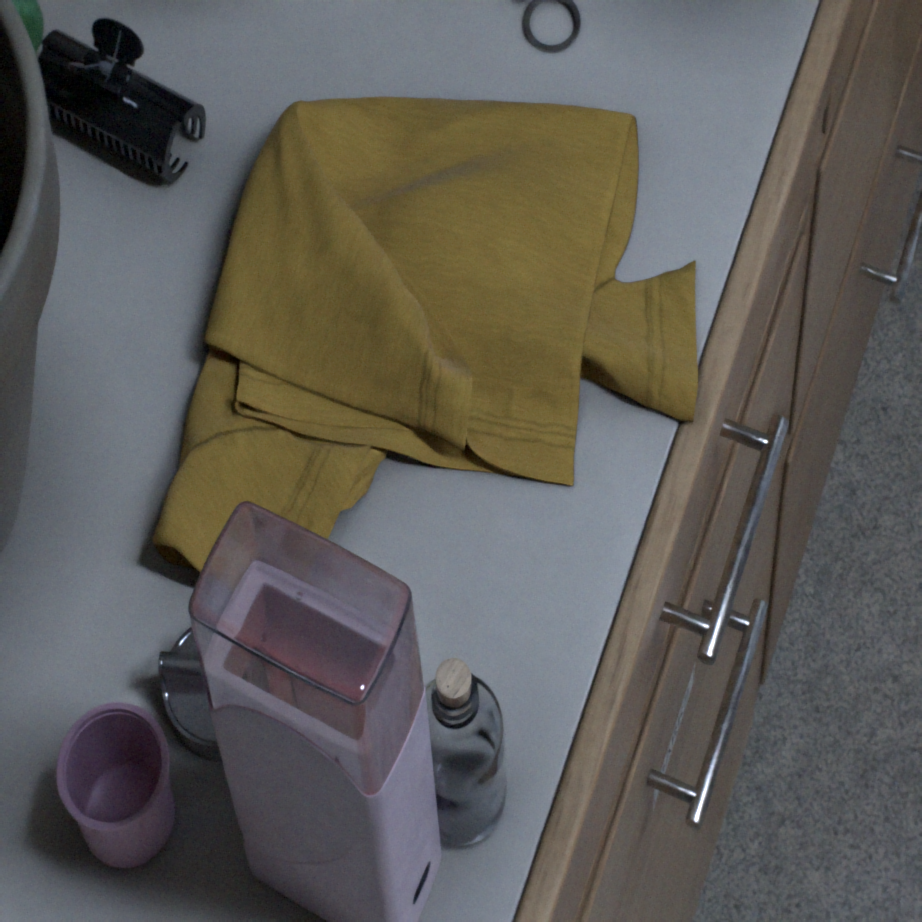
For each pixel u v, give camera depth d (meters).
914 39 1.828
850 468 2.195
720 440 1.339
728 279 1.208
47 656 1.136
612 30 1.273
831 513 2.177
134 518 1.164
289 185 1.200
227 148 1.252
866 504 2.180
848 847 2.045
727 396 1.198
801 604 2.141
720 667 1.630
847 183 1.632
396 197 1.209
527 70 1.265
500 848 1.087
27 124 0.996
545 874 1.081
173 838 1.095
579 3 1.281
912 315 2.260
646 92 1.256
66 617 1.144
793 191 1.244
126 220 1.236
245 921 1.078
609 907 1.386
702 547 1.400
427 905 1.077
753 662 1.844
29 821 1.102
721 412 1.192
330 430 1.167
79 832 1.098
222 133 1.256
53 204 1.010
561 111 1.234
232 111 1.262
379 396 1.165
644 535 1.150
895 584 2.145
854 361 2.030
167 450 1.179
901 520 2.171
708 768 1.404
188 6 1.291
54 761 1.113
